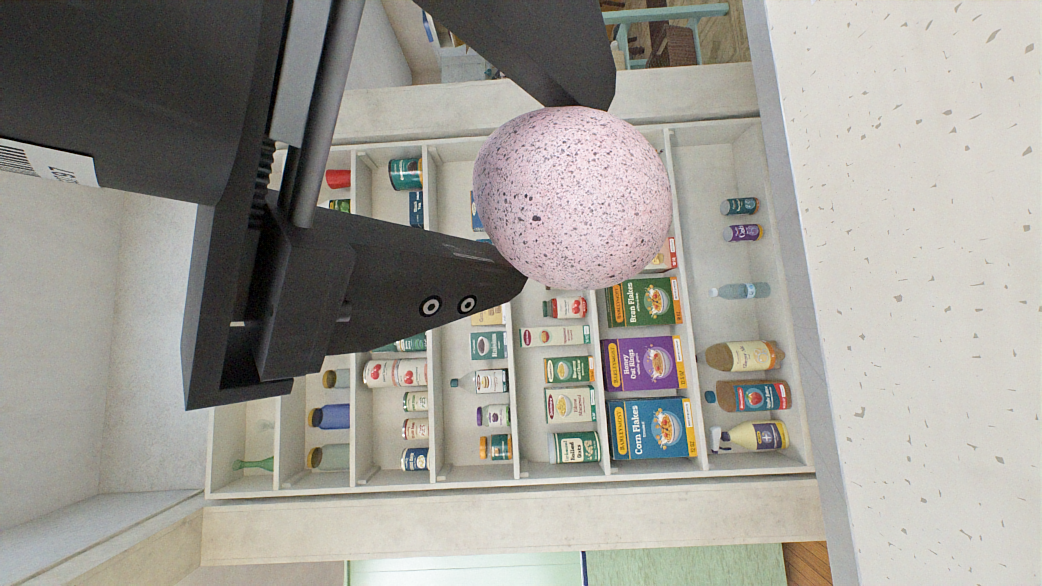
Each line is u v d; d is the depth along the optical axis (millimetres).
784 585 1181
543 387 1299
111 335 1407
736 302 1317
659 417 1171
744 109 1246
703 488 1095
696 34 1497
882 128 82
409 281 95
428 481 1151
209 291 65
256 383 81
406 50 5603
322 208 92
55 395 1229
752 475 1140
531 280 1350
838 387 98
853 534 96
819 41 97
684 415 1169
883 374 85
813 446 107
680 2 1870
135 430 1357
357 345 95
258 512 1125
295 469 1237
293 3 53
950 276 71
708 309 1316
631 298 1216
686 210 1366
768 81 116
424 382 1205
